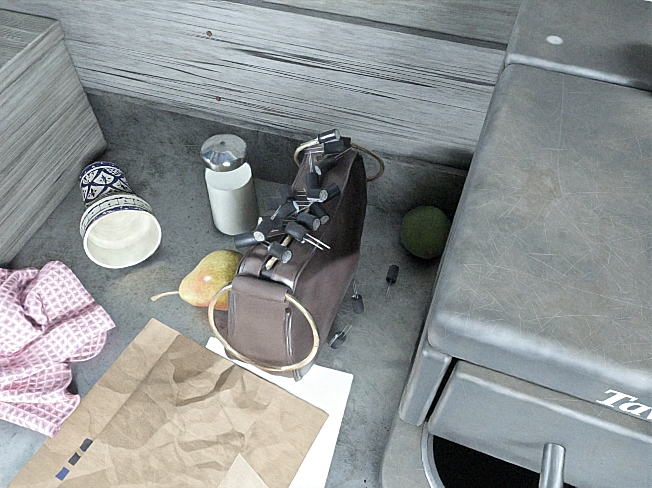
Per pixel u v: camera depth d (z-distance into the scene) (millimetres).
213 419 540
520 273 216
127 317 615
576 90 293
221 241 686
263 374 573
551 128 272
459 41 533
